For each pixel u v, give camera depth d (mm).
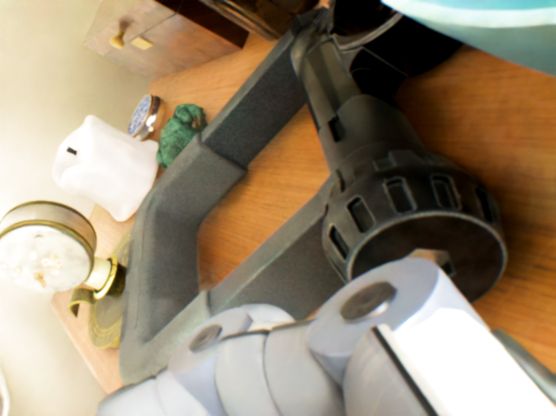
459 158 238
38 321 1150
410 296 68
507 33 84
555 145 204
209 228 399
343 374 69
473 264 186
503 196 213
